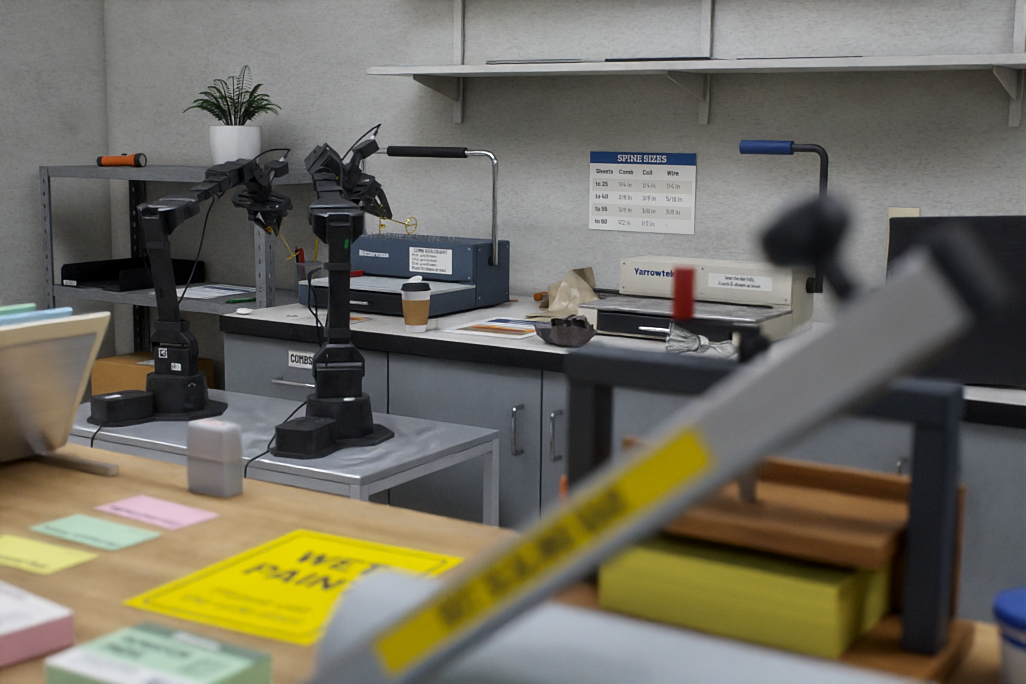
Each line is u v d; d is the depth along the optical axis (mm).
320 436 2594
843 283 557
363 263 3576
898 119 3113
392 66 3867
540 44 3597
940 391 1083
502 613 660
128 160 4127
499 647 771
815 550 1110
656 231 3477
